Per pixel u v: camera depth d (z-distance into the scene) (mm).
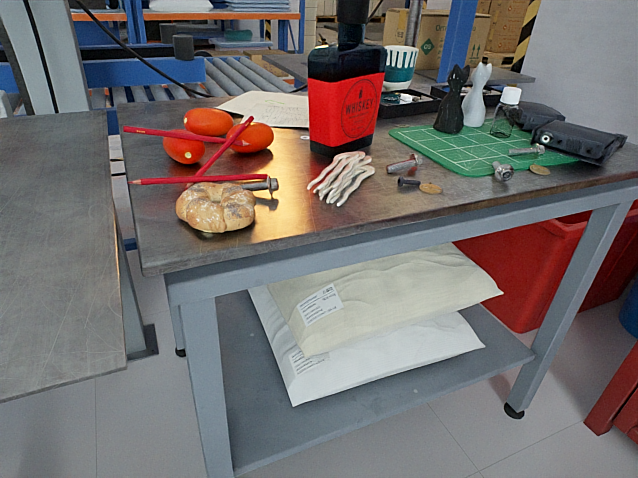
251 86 1392
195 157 575
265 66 3793
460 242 1467
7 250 363
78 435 986
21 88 983
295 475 930
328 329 707
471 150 680
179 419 1034
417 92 925
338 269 781
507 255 1281
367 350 827
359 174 589
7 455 945
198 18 3308
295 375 784
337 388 801
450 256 853
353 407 828
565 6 1654
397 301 763
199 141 577
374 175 588
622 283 1428
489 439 1019
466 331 906
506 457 981
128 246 1347
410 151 675
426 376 900
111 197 453
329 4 9593
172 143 567
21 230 391
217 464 650
